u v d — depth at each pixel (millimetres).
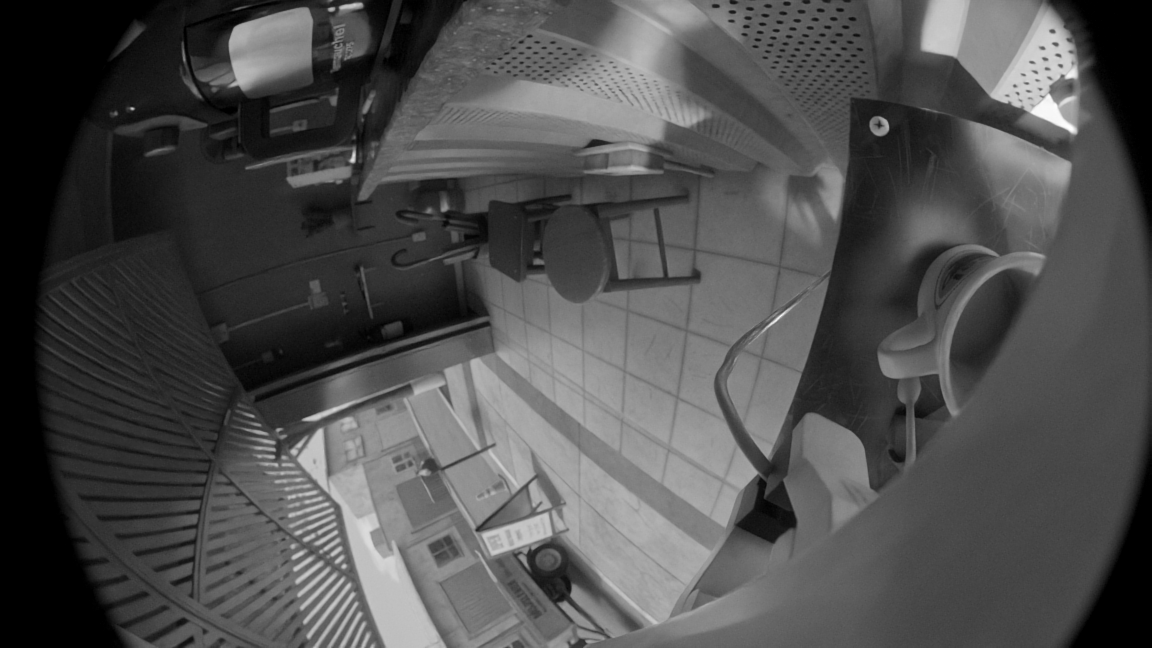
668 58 223
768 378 1017
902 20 76
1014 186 74
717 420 1231
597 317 1617
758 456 68
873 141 150
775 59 164
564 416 2184
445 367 2547
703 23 173
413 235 2479
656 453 1569
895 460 186
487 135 494
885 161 149
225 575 453
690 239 1100
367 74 180
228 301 1454
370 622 1258
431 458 3356
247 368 1684
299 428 3249
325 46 106
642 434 1611
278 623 559
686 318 1216
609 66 221
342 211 1872
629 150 593
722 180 934
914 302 163
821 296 809
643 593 2178
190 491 500
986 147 82
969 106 97
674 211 1111
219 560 470
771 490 56
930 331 131
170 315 672
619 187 1264
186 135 702
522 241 1113
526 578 2802
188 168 838
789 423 271
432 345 2399
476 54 126
